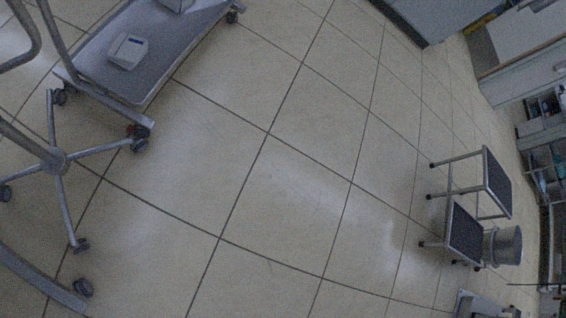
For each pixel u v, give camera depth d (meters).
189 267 0.691
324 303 0.847
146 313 0.596
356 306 0.901
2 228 0.445
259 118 0.920
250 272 0.767
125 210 0.650
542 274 2.608
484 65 2.199
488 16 2.278
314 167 0.971
